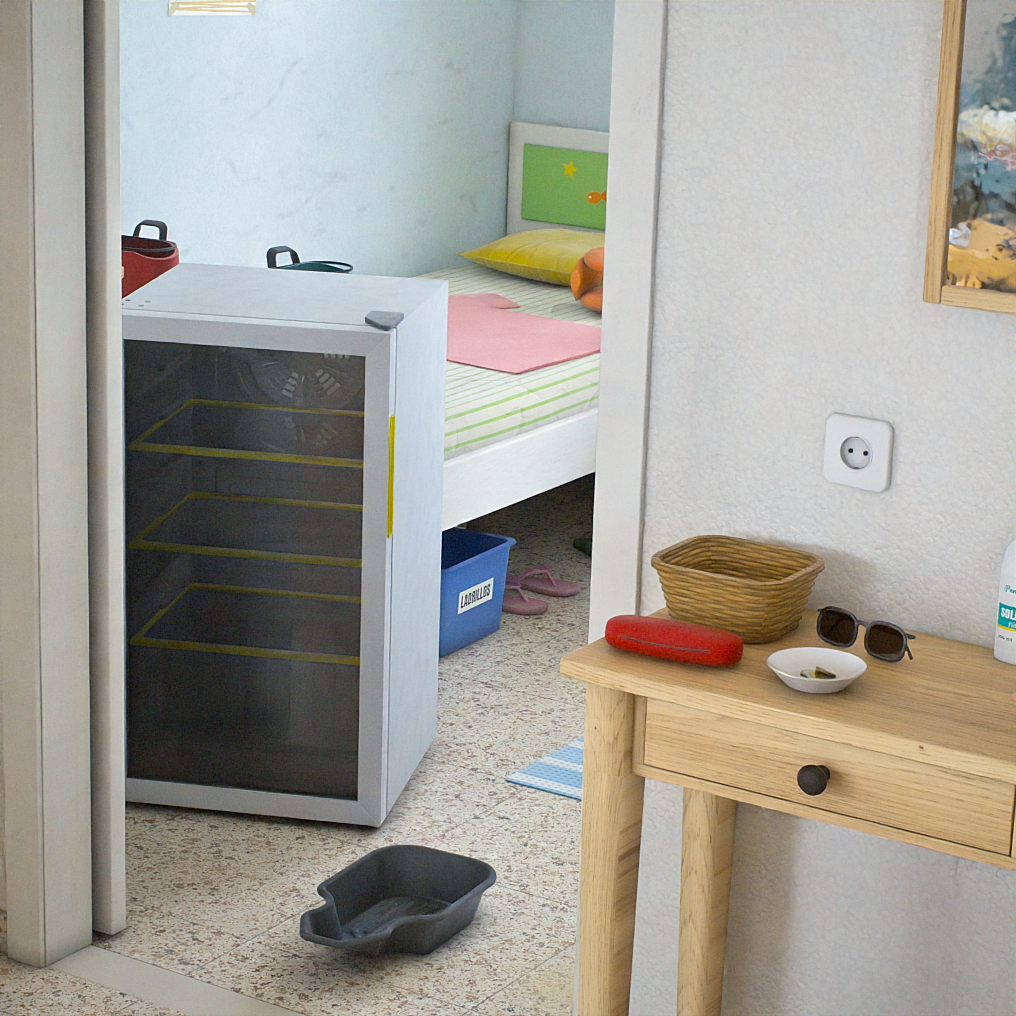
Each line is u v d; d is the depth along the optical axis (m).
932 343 3.178
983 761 2.874
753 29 3.214
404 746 4.841
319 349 4.495
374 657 4.618
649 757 3.142
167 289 4.741
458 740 5.145
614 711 3.137
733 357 3.321
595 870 3.200
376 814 4.693
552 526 6.514
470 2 6.829
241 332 4.511
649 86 3.290
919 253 3.163
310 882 4.503
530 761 5.054
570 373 5.813
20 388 3.932
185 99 5.980
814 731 2.975
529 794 4.899
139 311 4.565
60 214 3.905
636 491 3.421
